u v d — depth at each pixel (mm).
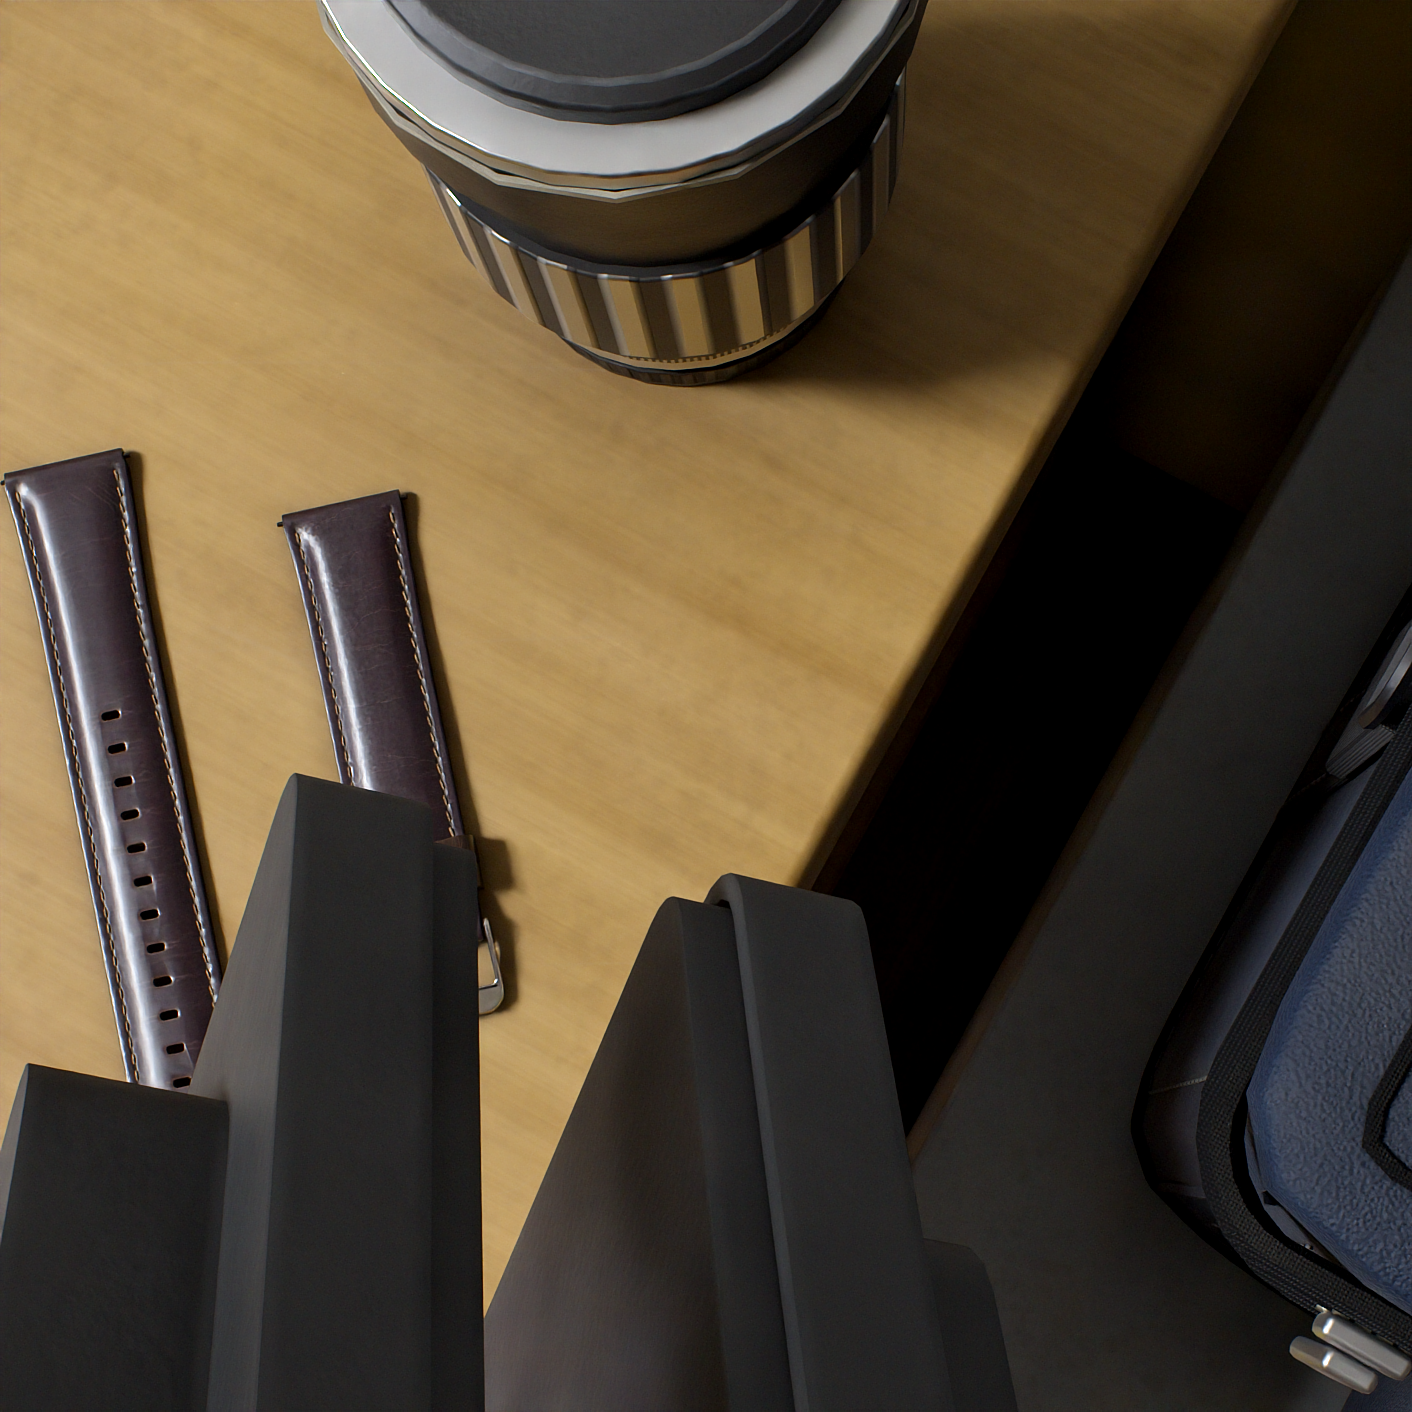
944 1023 1255
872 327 468
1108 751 1264
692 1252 95
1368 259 879
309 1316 83
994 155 470
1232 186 880
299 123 474
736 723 462
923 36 472
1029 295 467
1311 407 917
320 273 472
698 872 460
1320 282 917
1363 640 702
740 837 460
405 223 472
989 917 1259
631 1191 105
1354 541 704
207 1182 97
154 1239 94
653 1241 100
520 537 466
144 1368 90
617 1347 102
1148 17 471
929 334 467
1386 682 502
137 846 463
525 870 461
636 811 461
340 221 472
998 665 1270
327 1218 86
